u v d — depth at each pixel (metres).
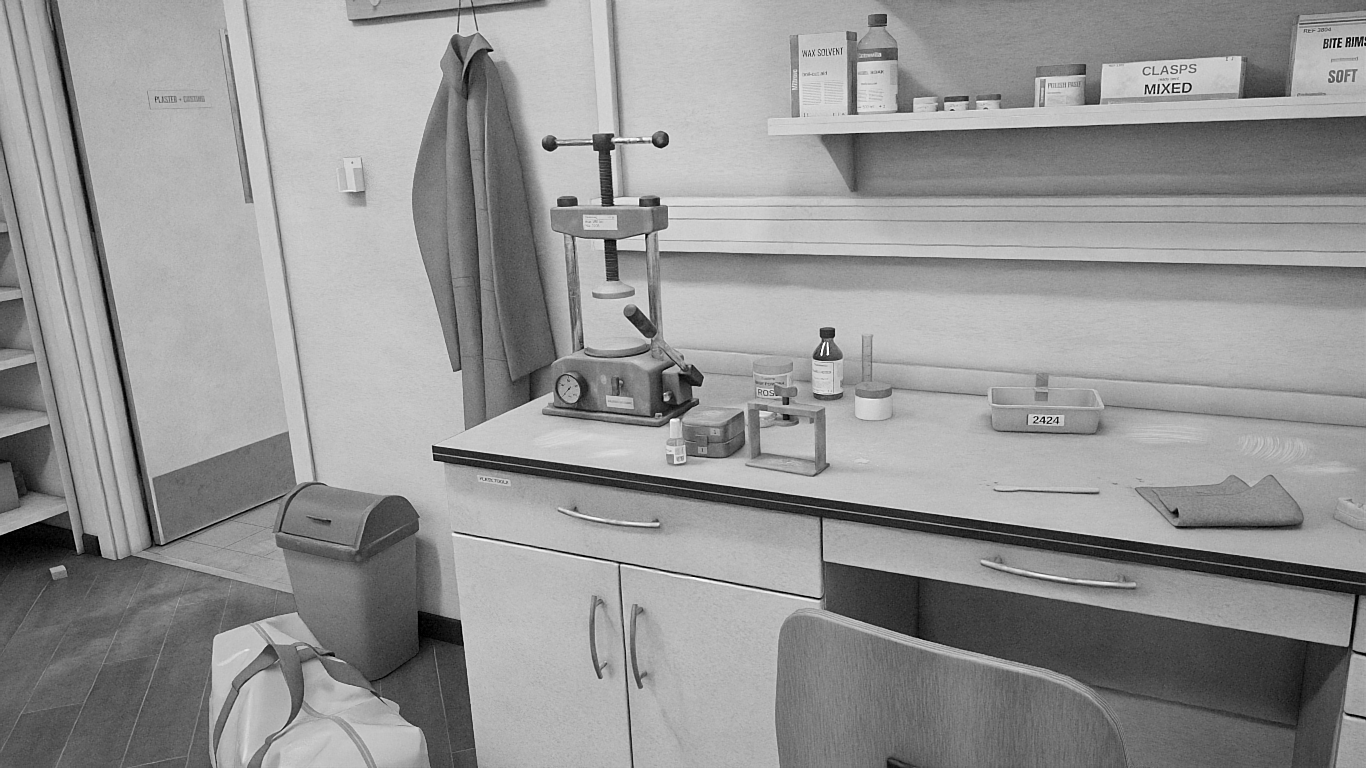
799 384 2.224
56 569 3.570
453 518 1.982
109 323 3.731
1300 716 1.864
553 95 2.381
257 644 2.318
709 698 1.804
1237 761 2.040
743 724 1.784
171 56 3.633
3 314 3.636
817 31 2.063
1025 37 1.890
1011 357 2.047
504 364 2.481
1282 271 1.794
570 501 1.837
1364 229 1.673
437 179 2.470
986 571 1.508
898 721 0.982
